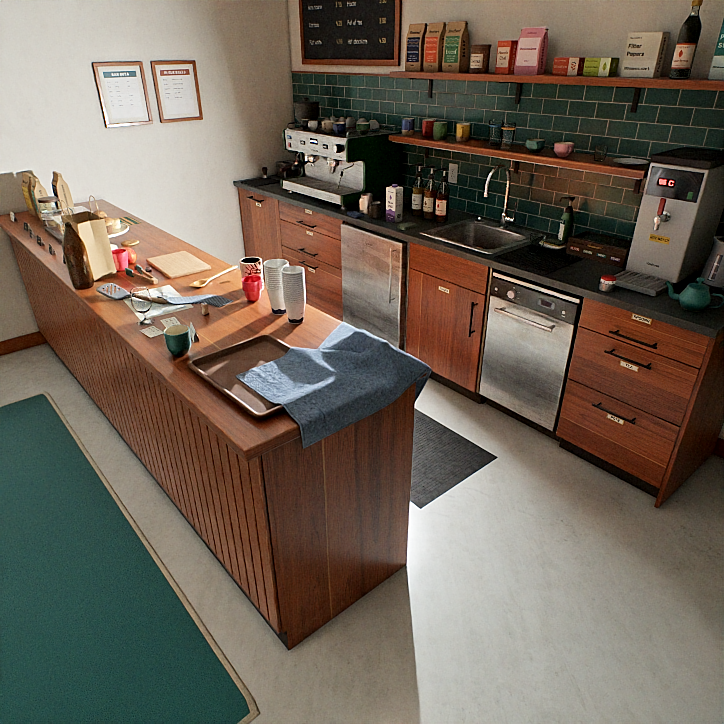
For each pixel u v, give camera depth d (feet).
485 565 7.348
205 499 6.617
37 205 10.936
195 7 12.512
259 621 6.664
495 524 7.976
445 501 8.391
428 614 6.722
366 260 11.339
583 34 8.749
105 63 11.730
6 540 7.793
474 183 11.218
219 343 6.400
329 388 5.395
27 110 11.223
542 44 8.837
